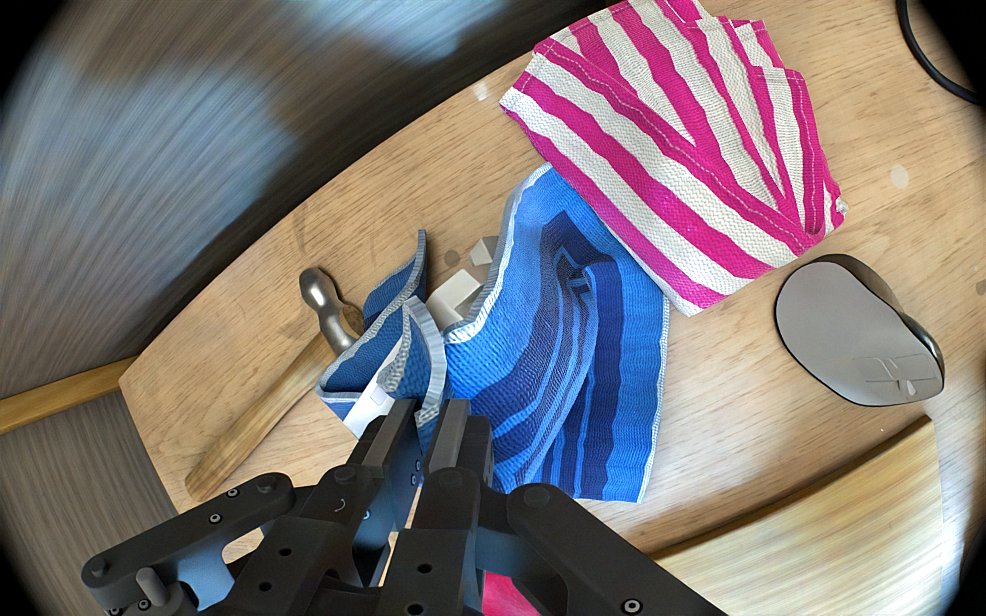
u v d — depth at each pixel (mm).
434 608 62
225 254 422
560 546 79
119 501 462
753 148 194
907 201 187
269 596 62
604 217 235
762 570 243
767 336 233
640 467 256
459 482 98
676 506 268
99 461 458
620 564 73
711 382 249
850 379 203
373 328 251
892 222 194
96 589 59
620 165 220
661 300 246
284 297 335
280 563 69
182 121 199
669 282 222
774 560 239
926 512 195
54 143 139
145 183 228
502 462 163
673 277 218
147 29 125
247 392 369
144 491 505
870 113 185
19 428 359
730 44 189
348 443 340
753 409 243
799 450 236
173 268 374
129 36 121
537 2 252
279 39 185
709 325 244
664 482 268
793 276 217
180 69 162
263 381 359
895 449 202
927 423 192
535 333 173
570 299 223
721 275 205
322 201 308
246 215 367
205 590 79
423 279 262
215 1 136
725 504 257
